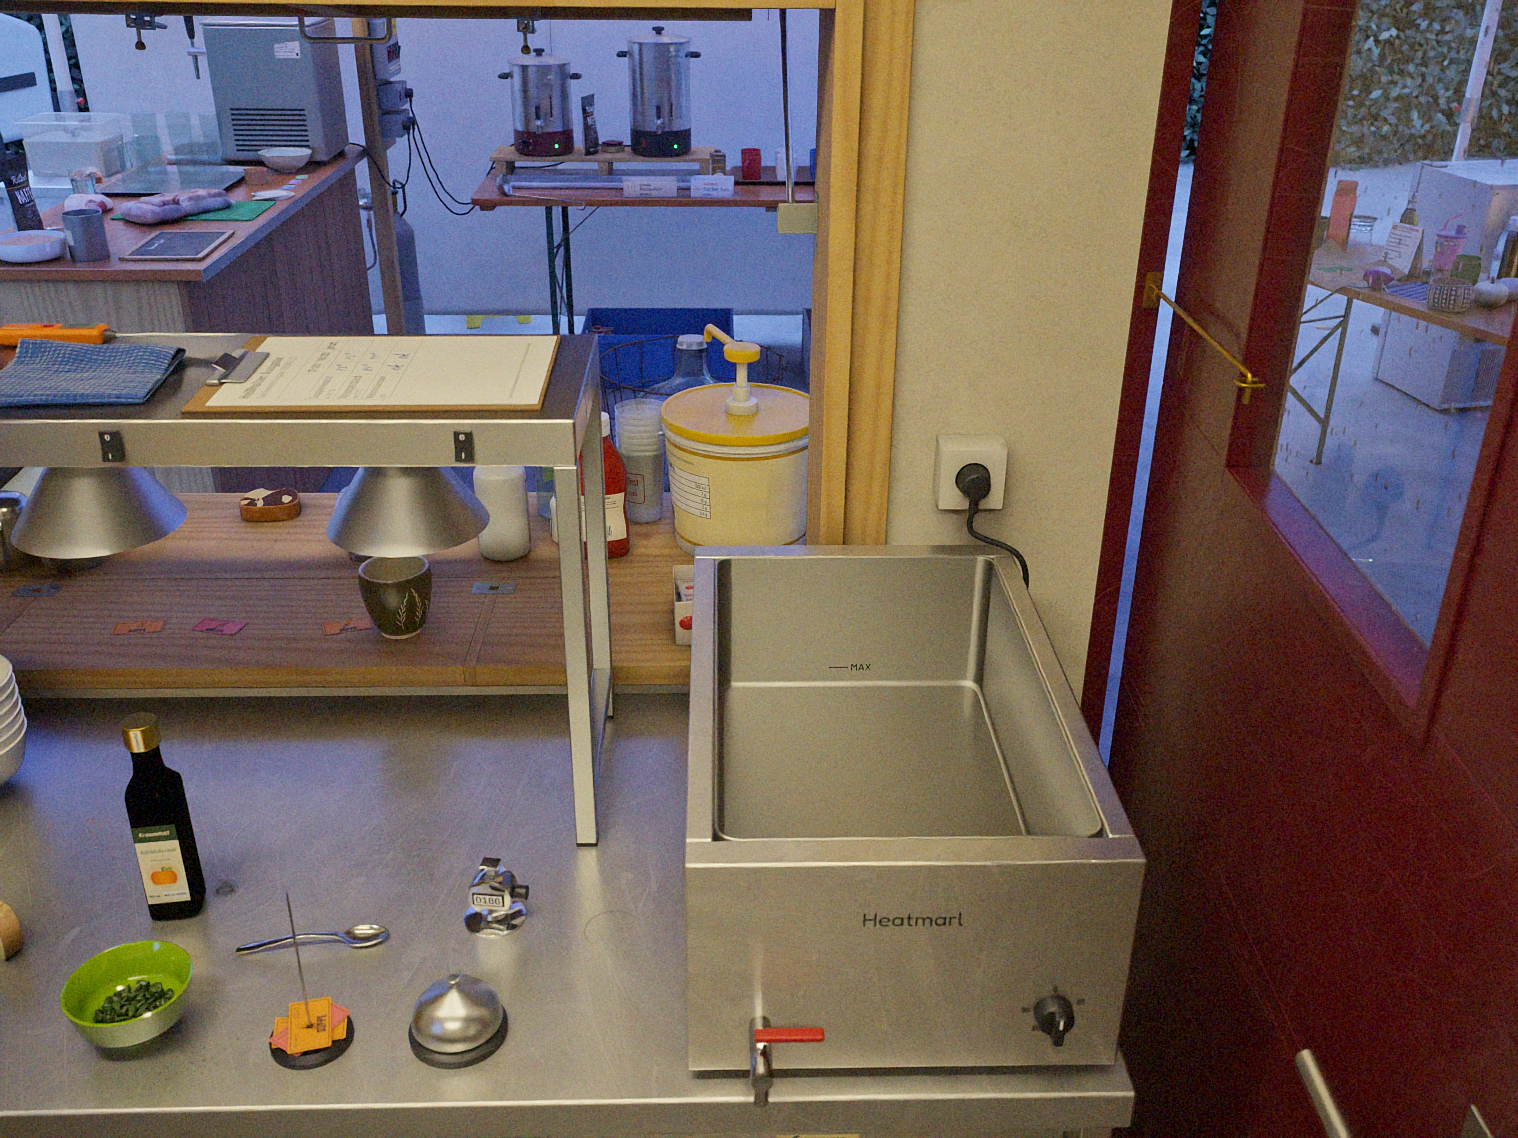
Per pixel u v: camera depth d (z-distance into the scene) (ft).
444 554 6.453
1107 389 5.199
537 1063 3.895
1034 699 4.443
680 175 18.042
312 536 6.617
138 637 5.723
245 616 5.894
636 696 5.654
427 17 7.449
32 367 4.391
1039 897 3.588
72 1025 4.014
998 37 4.642
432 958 4.270
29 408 4.132
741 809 4.638
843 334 4.975
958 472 5.168
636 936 4.366
